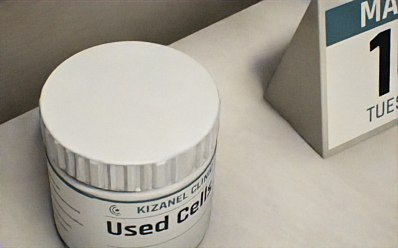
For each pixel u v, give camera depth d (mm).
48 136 339
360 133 455
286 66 447
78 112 346
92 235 365
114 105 350
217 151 449
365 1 415
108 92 355
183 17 531
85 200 349
